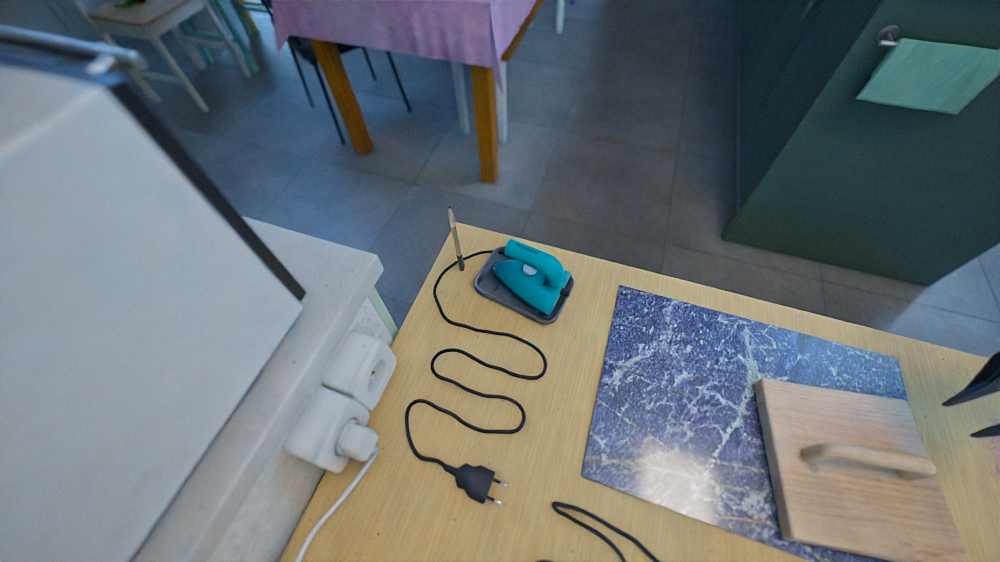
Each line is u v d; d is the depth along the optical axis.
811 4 1.199
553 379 0.512
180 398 0.291
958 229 1.242
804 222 1.407
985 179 1.106
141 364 0.258
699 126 2.005
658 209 1.698
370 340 0.438
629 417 0.480
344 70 1.652
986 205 1.159
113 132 0.213
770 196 1.371
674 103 2.120
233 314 0.318
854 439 0.439
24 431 0.209
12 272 0.189
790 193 1.337
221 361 0.318
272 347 0.369
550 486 0.444
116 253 0.229
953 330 1.351
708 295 0.576
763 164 1.354
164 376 0.275
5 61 0.229
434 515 0.432
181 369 0.286
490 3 1.160
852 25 0.999
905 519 0.396
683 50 2.420
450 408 0.495
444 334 0.553
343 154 1.962
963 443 0.457
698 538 0.413
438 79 2.317
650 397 0.493
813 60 1.173
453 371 0.522
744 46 2.027
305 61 2.475
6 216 0.183
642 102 2.133
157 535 0.308
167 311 0.266
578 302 0.575
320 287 0.433
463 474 0.439
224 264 0.299
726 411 0.481
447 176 1.852
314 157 1.956
